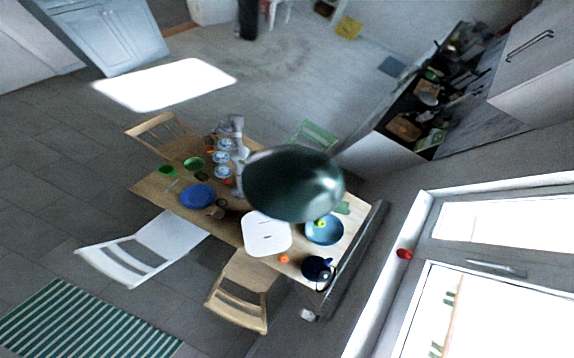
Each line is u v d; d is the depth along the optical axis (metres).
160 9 2.680
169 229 1.271
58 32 1.607
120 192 1.672
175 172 1.113
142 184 1.086
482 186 0.991
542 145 0.872
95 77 2.046
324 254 1.167
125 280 0.835
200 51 2.542
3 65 1.632
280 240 0.935
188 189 1.117
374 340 0.867
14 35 1.551
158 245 1.222
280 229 0.956
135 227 1.595
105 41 1.791
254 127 2.264
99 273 1.429
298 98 2.618
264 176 0.436
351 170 2.291
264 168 0.445
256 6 2.432
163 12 2.670
